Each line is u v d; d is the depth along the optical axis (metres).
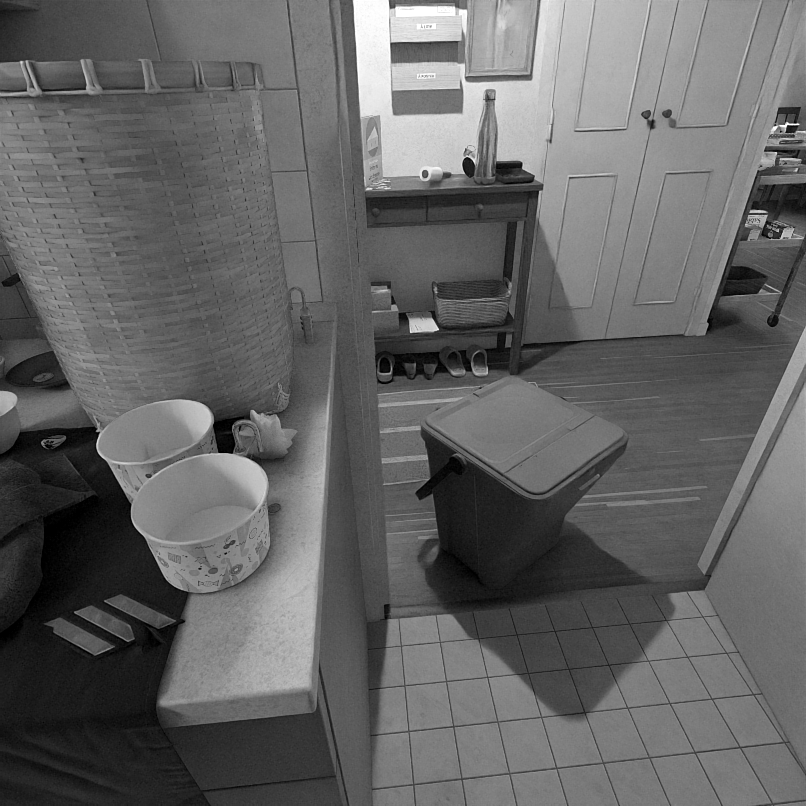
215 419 0.522
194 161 0.397
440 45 1.903
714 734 1.091
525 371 2.427
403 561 1.498
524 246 2.061
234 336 0.482
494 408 1.355
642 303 2.576
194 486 0.412
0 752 0.307
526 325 2.593
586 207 2.290
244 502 0.427
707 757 1.056
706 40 1.976
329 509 0.545
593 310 2.579
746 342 2.625
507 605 1.363
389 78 1.953
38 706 0.301
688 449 1.904
